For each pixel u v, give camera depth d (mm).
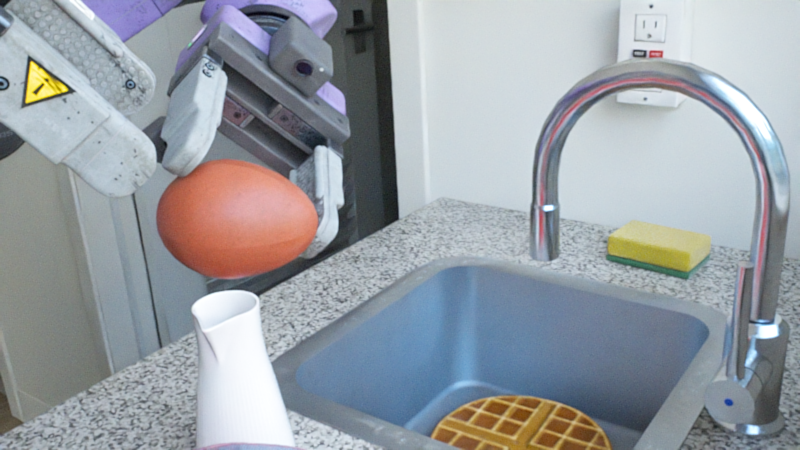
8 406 2329
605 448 745
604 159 983
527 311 870
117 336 1851
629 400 824
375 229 2473
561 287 838
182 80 422
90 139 301
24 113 288
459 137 1097
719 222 925
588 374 845
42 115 290
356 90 2283
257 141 464
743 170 891
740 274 502
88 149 303
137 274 1867
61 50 377
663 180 948
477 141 1082
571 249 930
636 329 800
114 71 387
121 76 390
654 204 964
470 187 1113
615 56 933
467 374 930
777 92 844
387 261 924
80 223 1728
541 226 643
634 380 815
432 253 939
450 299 903
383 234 1004
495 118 1054
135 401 673
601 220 1012
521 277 863
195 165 370
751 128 526
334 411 641
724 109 533
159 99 1772
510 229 999
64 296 1896
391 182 2744
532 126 1026
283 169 478
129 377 710
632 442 817
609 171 984
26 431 639
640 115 939
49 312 1967
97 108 294
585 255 911
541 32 977
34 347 2080
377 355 806
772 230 540
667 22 844
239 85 454
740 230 914
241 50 430
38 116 290
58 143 296
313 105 456
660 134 932
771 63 839
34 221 1863
